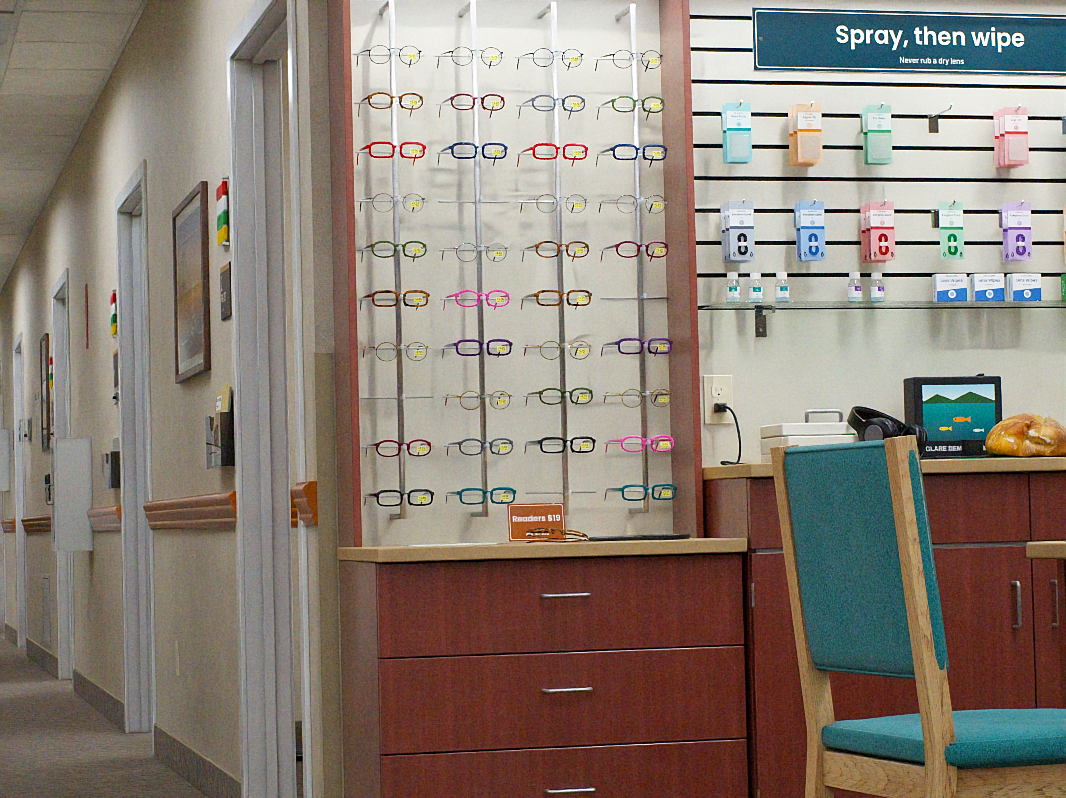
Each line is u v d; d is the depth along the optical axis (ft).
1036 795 12.733
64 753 31.731
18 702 41.450
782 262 20.448
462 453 19.255
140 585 34.772
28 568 57.236
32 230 54.094
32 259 54.233
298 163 20.250
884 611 12.871
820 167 20.560
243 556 23.607
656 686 18.520
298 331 20.188
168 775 28.571
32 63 34.873
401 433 19.225
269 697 23.546
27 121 39.790
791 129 20.410
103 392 37.865
